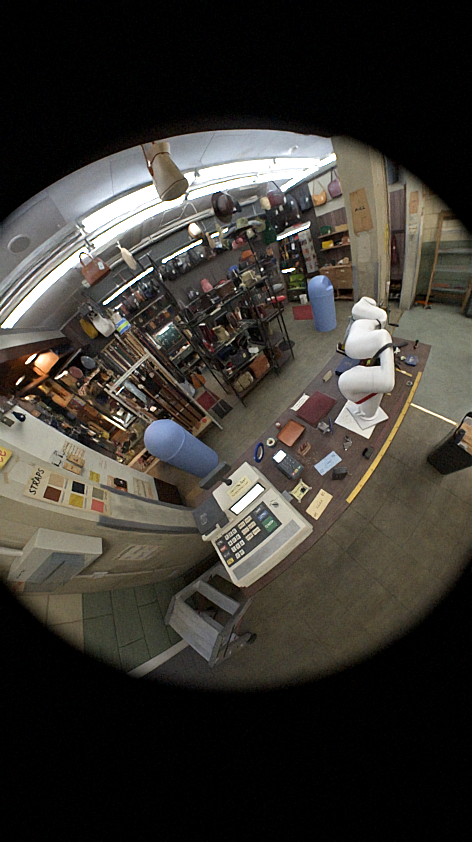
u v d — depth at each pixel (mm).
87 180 439
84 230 760
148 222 1343
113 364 3059
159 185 375
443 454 760
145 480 1704
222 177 1119
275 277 3945
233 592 1051
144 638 561
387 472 1120
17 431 703
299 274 3764
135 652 451
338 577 827
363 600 639
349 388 446
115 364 3060
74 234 706
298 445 882
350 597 693
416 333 1719
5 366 1049
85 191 499
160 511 788
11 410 729
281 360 2662
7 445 314
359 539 933
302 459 820
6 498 234
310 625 669
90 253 1126
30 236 484
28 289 816
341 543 983
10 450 311
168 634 676
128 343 2402
